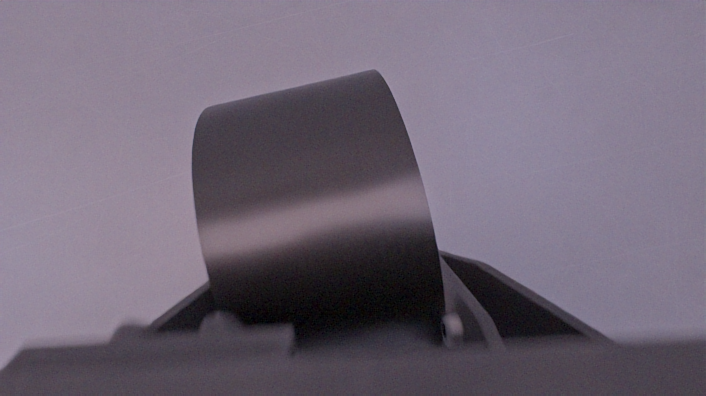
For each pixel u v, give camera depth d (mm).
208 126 67
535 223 125
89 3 125
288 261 58
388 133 62
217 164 61
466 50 128
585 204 126
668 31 129
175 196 123
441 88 127
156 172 123
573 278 125
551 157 126
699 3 130
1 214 121
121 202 123
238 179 60
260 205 59
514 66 128
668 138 128
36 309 120
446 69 127
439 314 65
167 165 123
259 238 58
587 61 128
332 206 59
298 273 59
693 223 126
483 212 125
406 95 126
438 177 125
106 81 124
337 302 61
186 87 125
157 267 122
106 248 122
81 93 124
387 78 126
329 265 59
